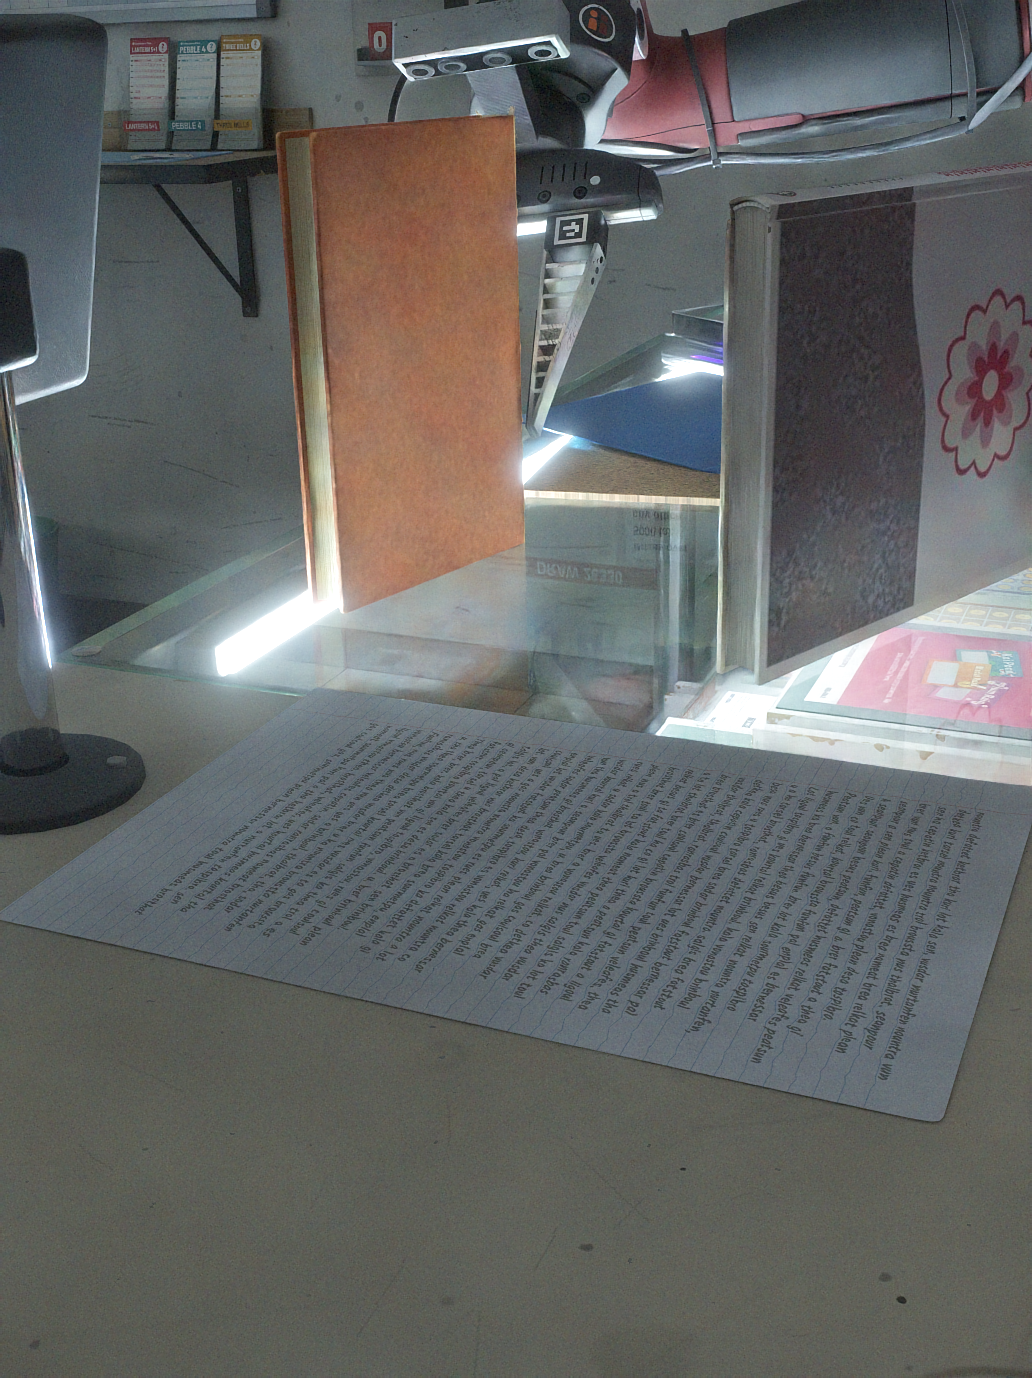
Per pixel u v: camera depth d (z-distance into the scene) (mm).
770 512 666
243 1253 375
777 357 644
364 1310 358
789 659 702
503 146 810
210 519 3277
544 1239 377
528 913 517
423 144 765
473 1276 367
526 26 832
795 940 497
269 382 3114
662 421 1113
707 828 568
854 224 657
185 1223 385
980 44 1009
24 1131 420
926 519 750
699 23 2570
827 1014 459
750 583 682
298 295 749
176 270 3107
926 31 1015
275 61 2880
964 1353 341
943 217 699
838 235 651
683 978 479
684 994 471
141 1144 414
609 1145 409
